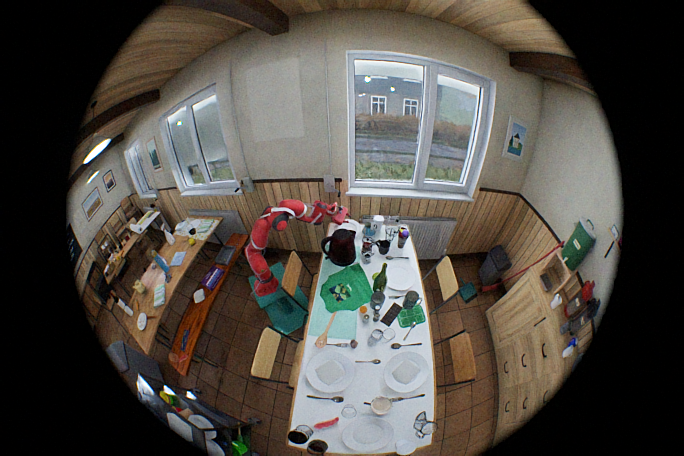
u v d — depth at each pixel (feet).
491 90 2.900
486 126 3.643
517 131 3.172
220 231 6.624
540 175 3.206
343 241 3.675
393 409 1.414
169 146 4.709
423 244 5.943
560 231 2.273
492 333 3.569
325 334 2.656
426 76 3.257
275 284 4.031
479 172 4.377
